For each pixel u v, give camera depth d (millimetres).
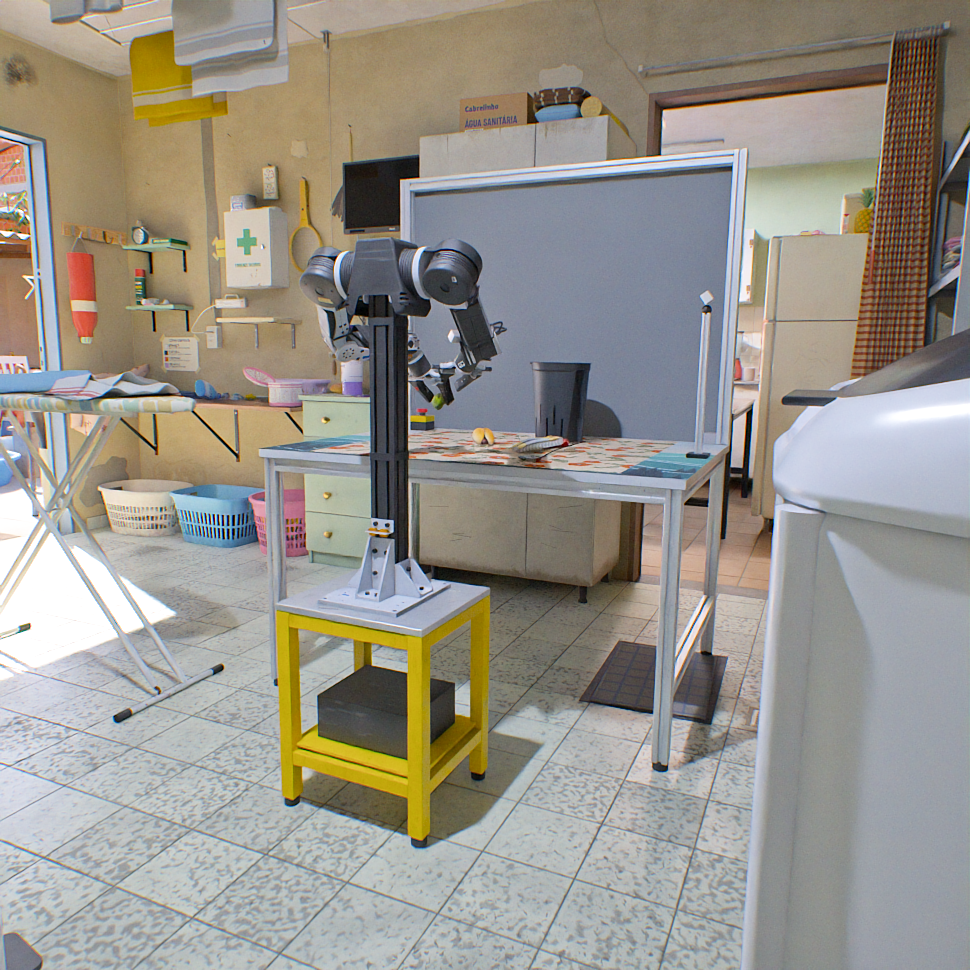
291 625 1635
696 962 1285
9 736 2011
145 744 1979
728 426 2485
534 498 3160
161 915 1376
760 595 3325
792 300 4301
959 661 261
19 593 3209
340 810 1703
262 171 4017
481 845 1587
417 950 1302
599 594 3307
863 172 5830
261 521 3833
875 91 4384
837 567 294
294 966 1265
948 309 2852
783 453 369
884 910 290
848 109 4700
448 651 2638
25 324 8947
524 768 1889
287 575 3528
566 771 1877
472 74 3476
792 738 314
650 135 3196
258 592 3269
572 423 2445
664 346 2569
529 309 2740
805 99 4532
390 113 3669
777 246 4296
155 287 4434
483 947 1311
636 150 3228
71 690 2292
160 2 3405
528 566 3215
